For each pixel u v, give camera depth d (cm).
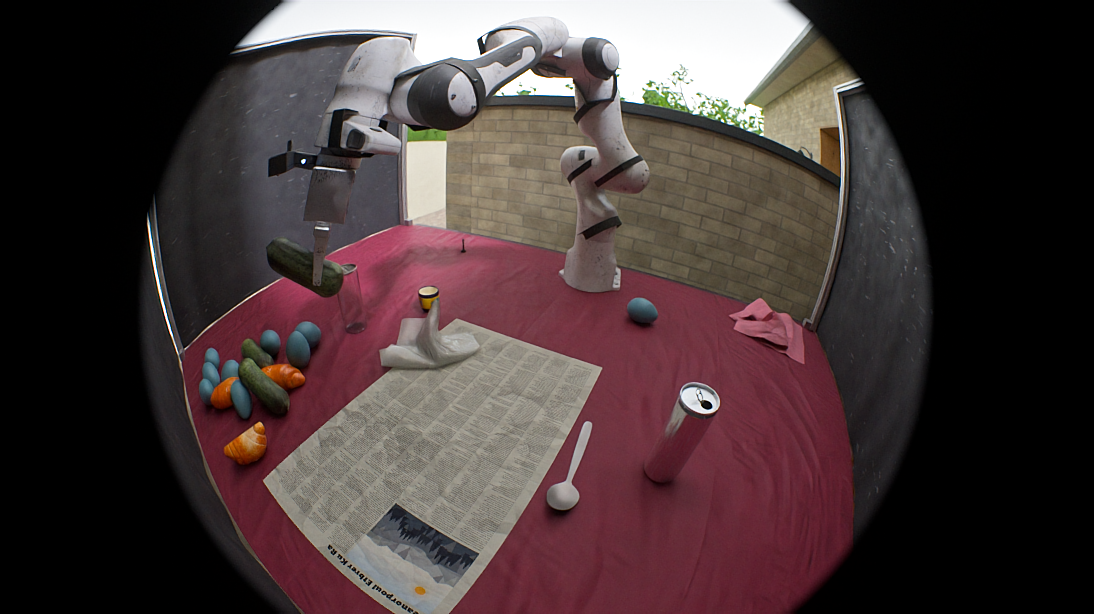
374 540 29.6
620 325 78.2
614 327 77.3
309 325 58.6
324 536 27.1
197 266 49.9
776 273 125.7
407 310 77.7
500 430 49.4
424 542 31.3
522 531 34.7
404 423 48.3
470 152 171.6
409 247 114.8
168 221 28.9
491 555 31.1
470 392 56.1
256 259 76.8
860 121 30.6
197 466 18.5
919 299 17.5
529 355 66.4
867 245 46.0
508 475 42.3
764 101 339.8
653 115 120.8
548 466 44.1
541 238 176.8
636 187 74.5
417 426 48.2
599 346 70.5
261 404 43.8
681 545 31.4
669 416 37.7
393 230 132.5
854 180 49.3
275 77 48.9
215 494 19.0
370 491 36.2
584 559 31.1
